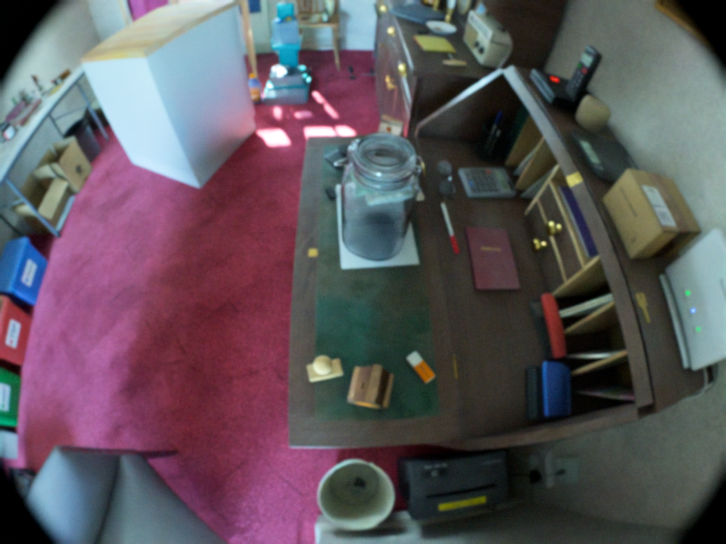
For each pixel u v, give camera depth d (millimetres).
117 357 1228
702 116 326
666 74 386
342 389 576
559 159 526
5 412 833
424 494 788
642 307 373
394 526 896
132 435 1073
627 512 462
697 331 314
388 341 624
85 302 1330
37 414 988
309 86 2189
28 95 1146
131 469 685
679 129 401
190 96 1289
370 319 642
